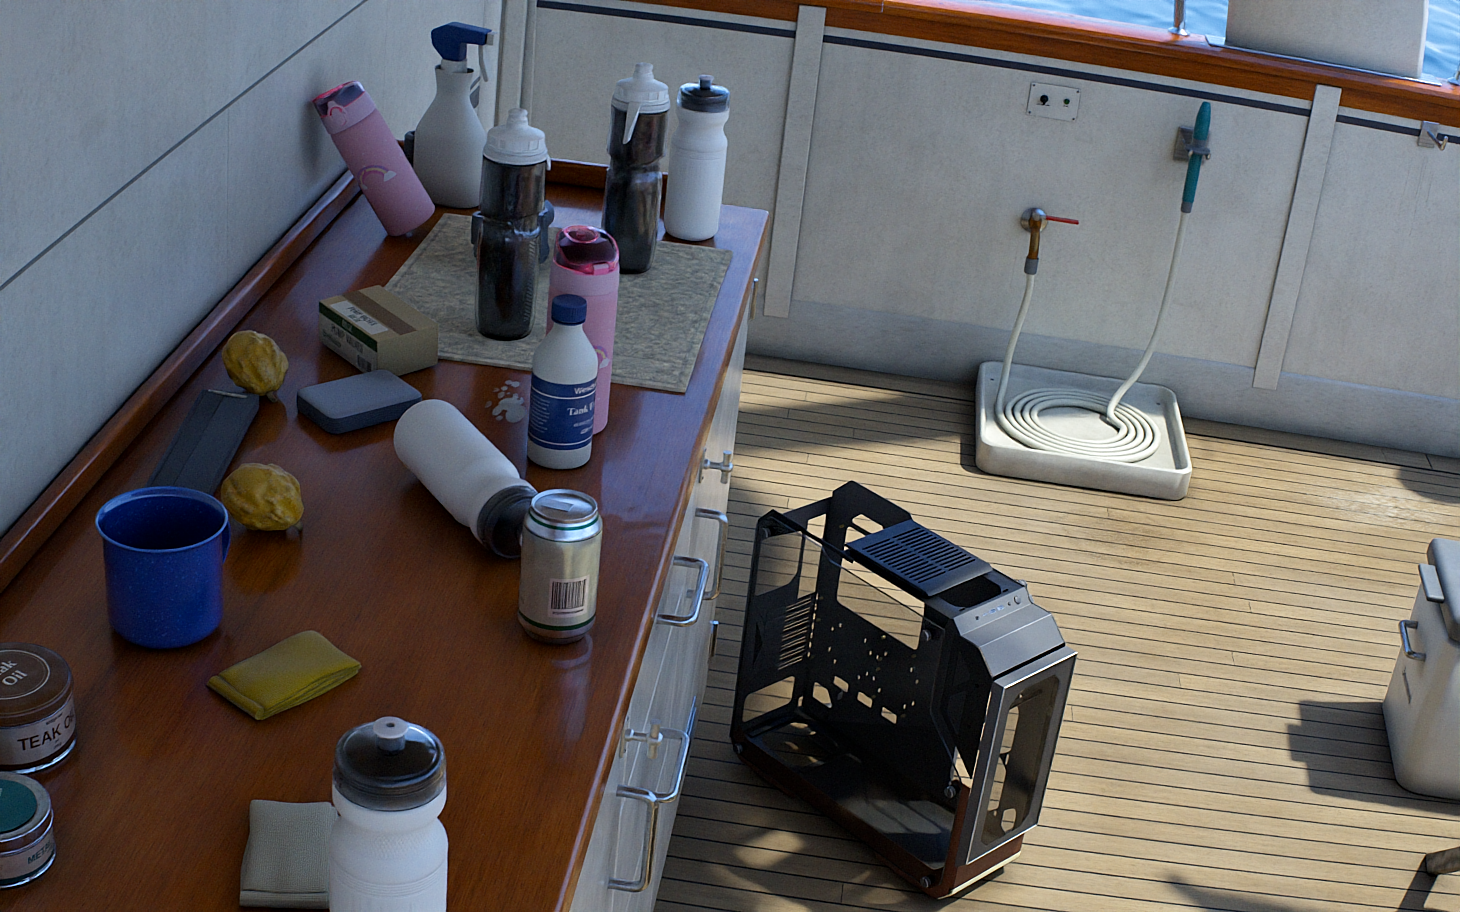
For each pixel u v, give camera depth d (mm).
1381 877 2898
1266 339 4317
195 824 1353
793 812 2931
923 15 4079
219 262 2110
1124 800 3036
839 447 4092
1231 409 4406
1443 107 4029
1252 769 3146
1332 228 4190
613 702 1556
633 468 1930
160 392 1921
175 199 1938
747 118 4248
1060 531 3850
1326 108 4063
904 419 4252
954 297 4376
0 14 1445
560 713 1534
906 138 4225
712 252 2490
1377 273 4222
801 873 2798
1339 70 4023
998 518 3874
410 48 2808
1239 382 4374
